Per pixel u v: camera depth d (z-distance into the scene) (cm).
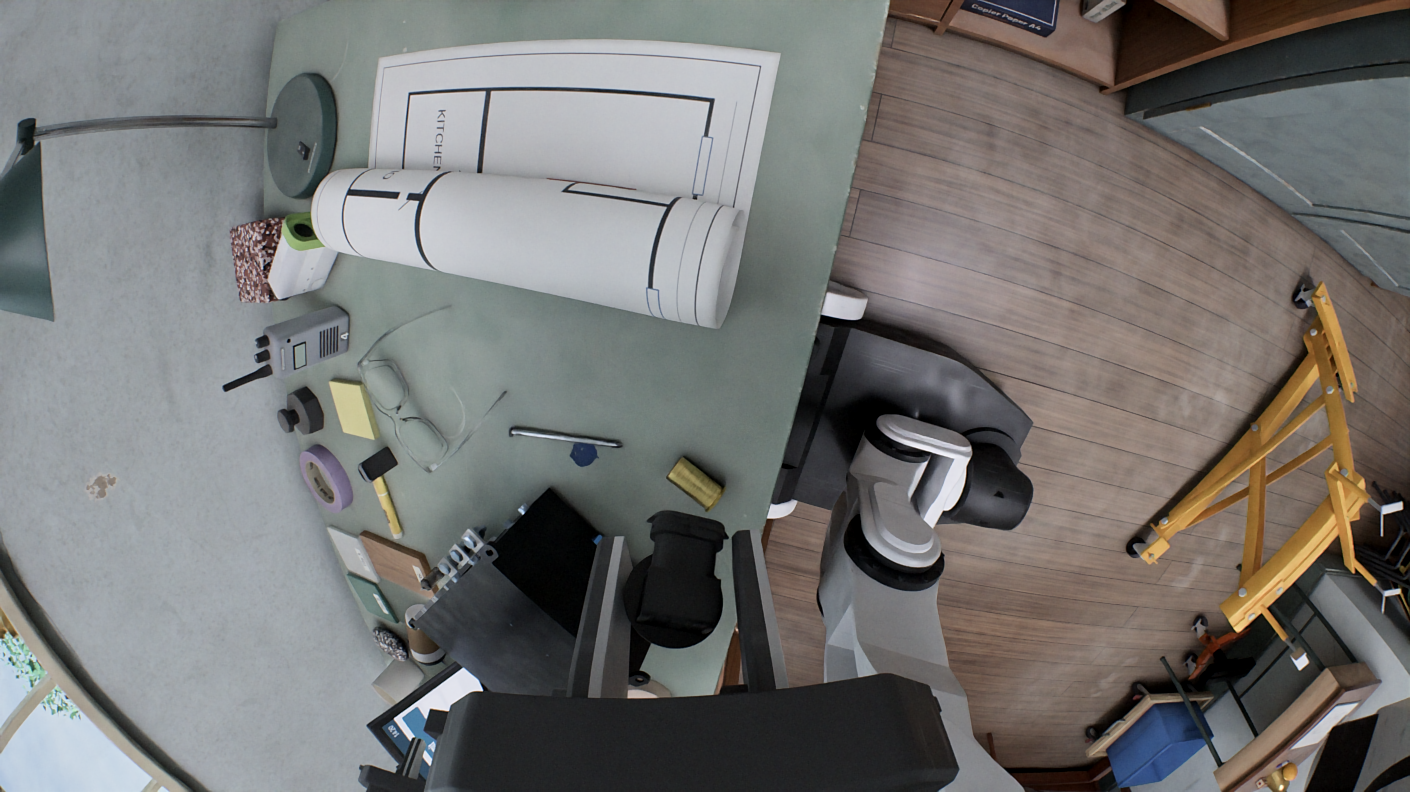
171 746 25.5
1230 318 86.7
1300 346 81.7
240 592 46.9
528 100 32.4
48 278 7.8
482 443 46.1
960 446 82.9
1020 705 149.9
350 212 31.1
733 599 47.1
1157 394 99.0
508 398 43.2
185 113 26.9
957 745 29.2
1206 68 48.9
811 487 108.8
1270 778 59.4
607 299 31.0
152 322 30.6
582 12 29.1
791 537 135.9
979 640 139.3
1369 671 47.5
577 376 40.7
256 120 31.4
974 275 100.1
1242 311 85.0
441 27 30.8
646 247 28.0
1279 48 30.7
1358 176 33.7
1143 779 119.8
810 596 143.5
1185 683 131.3
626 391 40.3
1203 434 99.0
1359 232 47.2
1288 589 103.2
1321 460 89.1
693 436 40.6
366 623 74.1
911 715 7.8
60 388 17.6
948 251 99.5
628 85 30.9
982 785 25.7
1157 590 119.6
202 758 30.8
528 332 40.1
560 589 38.6
